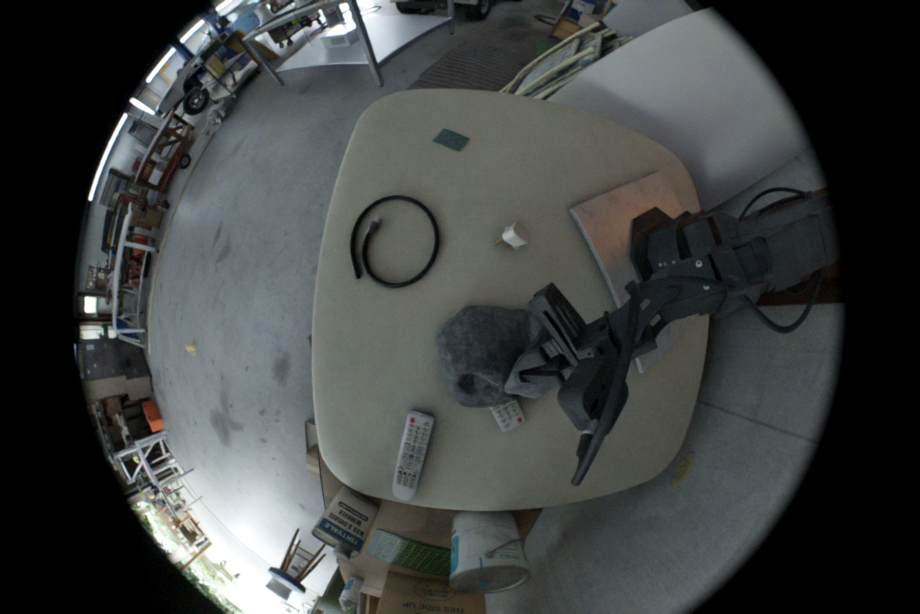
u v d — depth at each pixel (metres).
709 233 0.198
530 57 1.224
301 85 1.242
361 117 0.367
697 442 0.351
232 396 1.134
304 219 1.180
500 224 0.352
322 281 0.353
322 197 1.185
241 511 1.067
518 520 0.400
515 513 0.401
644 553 0.228
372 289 0.351
